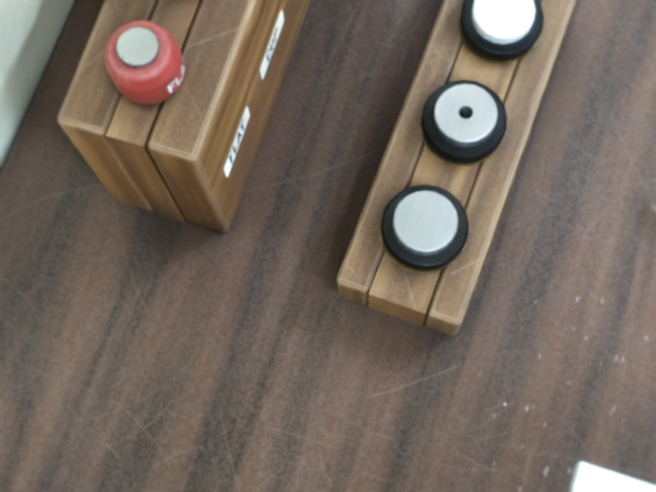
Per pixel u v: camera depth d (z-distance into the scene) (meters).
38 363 0.391
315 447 0.380
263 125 0.406
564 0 0.399
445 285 0.372
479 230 0.376
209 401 0.386
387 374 0.386
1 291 0.399
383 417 0.382
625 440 0.378
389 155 0.385
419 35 0.421
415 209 0.366
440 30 0.397
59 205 0.407
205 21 0.337
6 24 0.387
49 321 0.395
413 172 0.384
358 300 0.388
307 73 0.418
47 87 0.420
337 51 0.420
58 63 0.422
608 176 0.403
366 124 0.412
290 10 0.393
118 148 0.337
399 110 0.413
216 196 0.364
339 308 0.393
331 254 0.399
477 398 0.383
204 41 0.335
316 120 0.413
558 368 0.385
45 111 0.417
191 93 0.330
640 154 0.405
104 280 0.399
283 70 0.412
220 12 0.337
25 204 0.407
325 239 0.400
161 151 0.327
